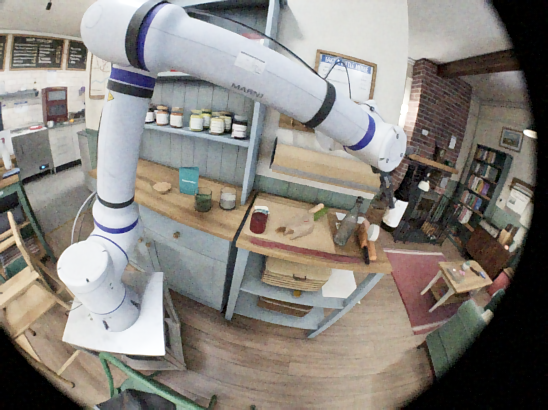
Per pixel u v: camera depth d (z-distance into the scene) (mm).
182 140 1058
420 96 1576
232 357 635
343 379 414
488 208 880
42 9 750
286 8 680
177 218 681
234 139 784
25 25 807
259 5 684
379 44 597
